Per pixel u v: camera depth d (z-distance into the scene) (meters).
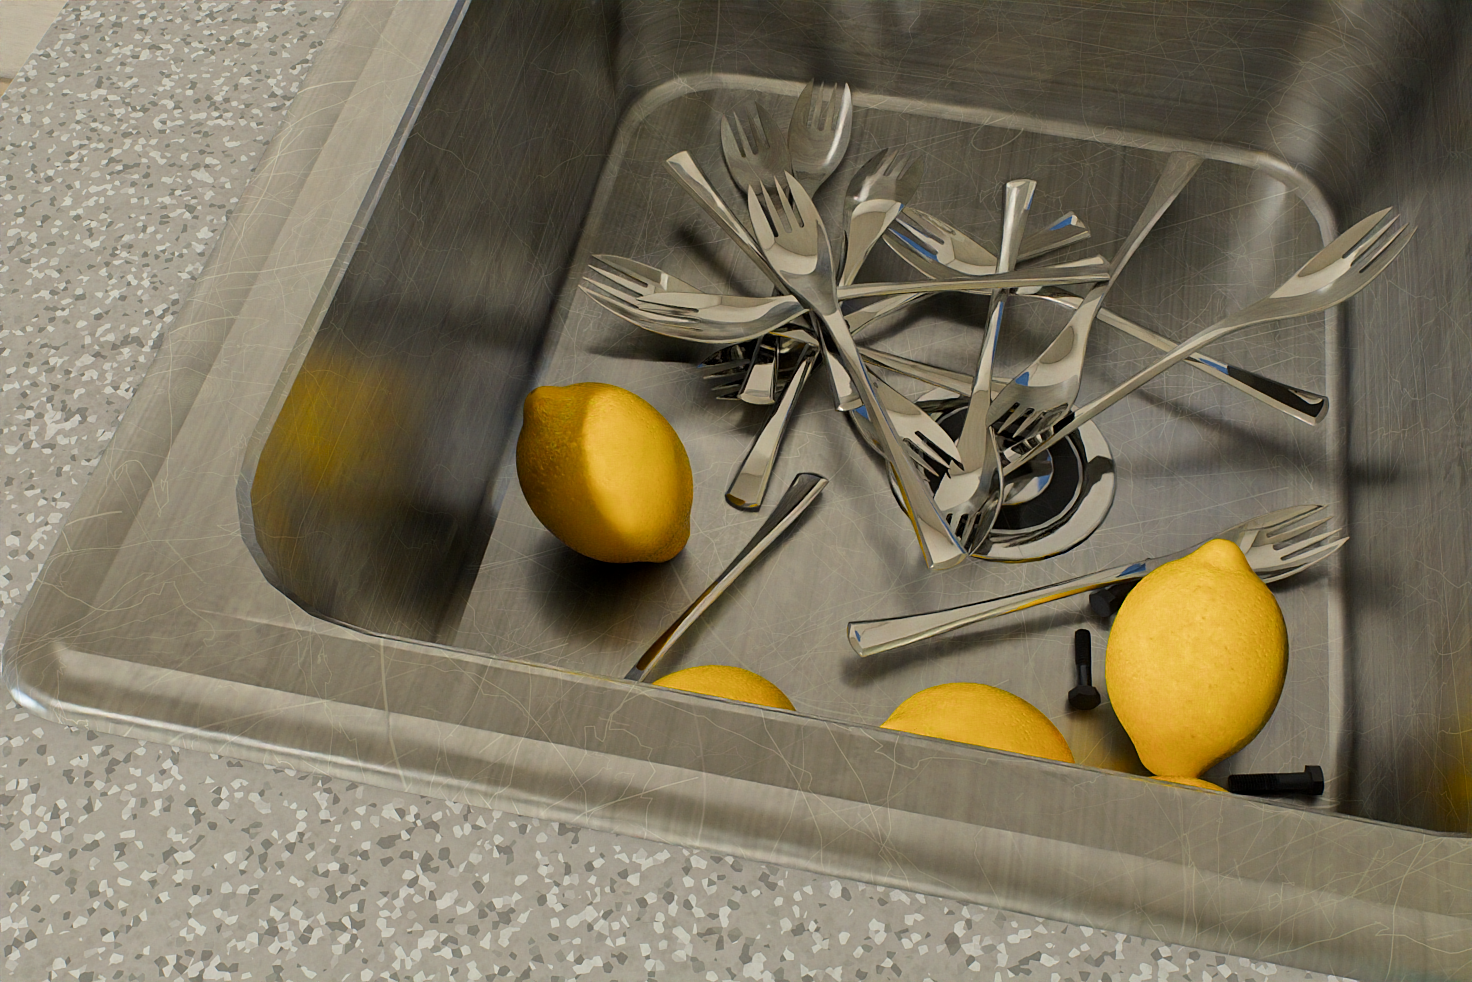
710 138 0.758
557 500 0.576
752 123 0.754
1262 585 0.552
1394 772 0.534
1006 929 0.364
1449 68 0.629
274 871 0.369
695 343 0.686
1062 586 0.603
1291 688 0.595
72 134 0.507
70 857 0.370
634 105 0.766
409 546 0.559
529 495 0.585
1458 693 0.498
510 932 0.362
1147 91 0.743
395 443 0.534
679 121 0.765
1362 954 0.358
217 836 0.374
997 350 0.686
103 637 0.401
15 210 0.488
